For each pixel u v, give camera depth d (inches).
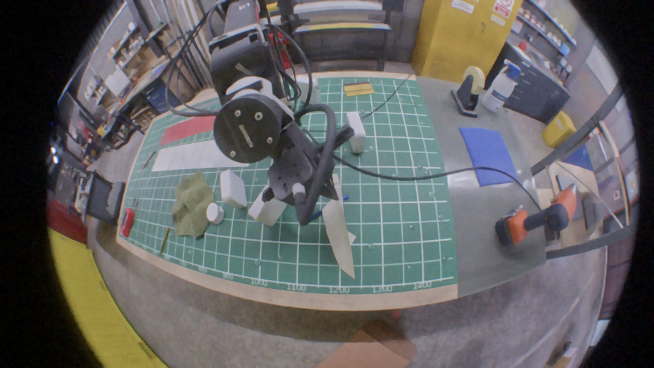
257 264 16.01
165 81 49.91
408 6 48.75
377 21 55.46
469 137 20.08
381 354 37.96
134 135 81.37
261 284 15.31
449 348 36.38
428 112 21.71
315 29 48.13
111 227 53.25
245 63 5.70
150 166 21.55
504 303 38.94
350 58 80.22
